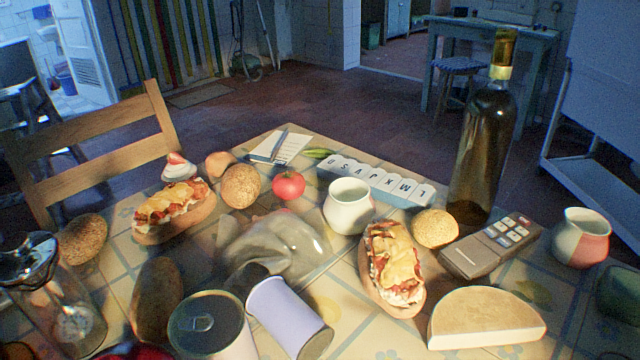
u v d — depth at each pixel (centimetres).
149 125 276.1
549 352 34.4
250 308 37.8
